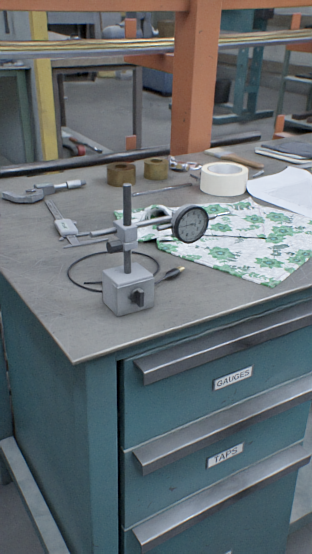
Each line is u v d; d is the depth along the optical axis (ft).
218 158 5.023
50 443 4.049
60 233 3.376
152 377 2.591
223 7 4.913
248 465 3.607
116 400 2.645
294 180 4.459
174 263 3.092
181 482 3.272
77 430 2.773
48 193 4.064
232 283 2.892
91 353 2.314
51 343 3.437
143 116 20.552
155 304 2.684
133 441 2.888
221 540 3.791
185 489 3.324
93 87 25.807
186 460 3.208
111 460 2.807
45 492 4.554
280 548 4.303
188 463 3.231
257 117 20.297
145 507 3.184
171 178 4.482
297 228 3.536
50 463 4.185
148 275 2.571
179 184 4.349
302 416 3.687
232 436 3.356
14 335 4.268
